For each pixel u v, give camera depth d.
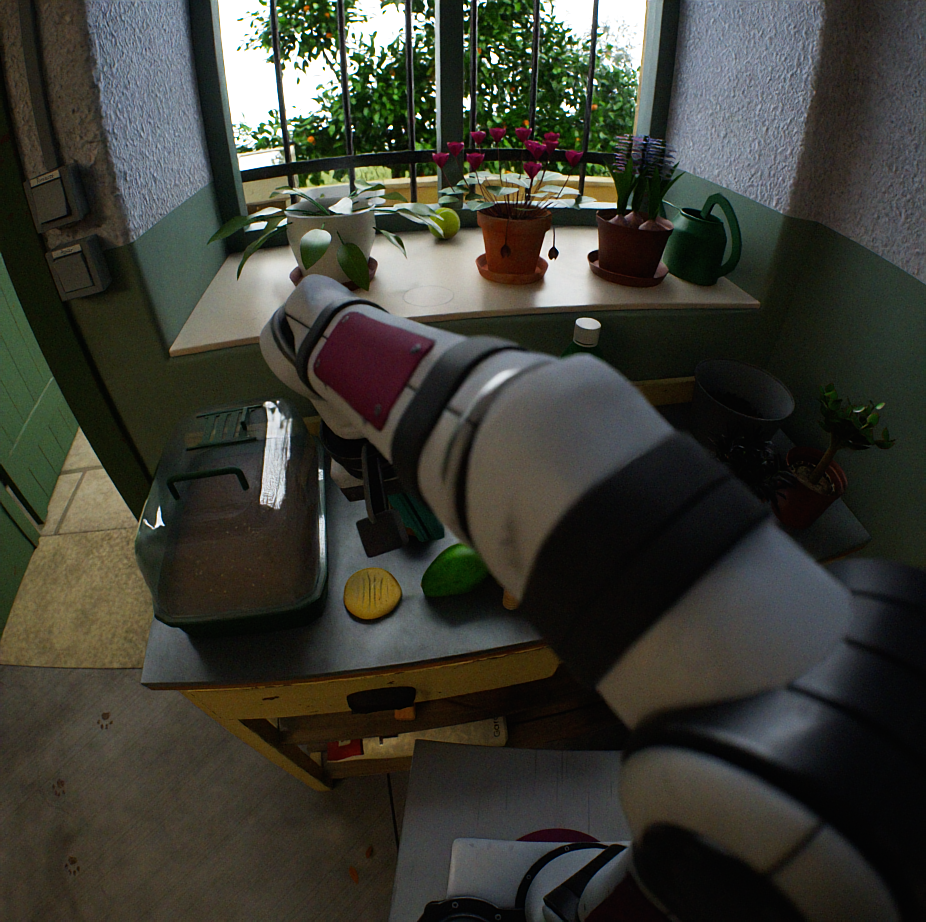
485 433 0.097
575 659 0.092
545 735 1.050
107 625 1.306
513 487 0.092
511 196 4.179
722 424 0.697
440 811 0.506
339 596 0.553
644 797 0.067
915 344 0.521
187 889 0.765
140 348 0.605
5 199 0.399
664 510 0.077
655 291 0.765
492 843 0.347
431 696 0.576
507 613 0.539
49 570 1.439
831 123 0.538
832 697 0.052
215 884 0.791
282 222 0.943
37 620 1.276
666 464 0.084
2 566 1.287
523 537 0.094
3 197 0.397
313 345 0.210
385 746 0.950
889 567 0.069
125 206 0.484
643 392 0.811
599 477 0.084
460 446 0.108
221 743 1.078
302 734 0.749
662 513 0.077
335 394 0.183
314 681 0.493
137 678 1.186
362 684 0.514
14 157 0.372
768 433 0.680
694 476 0.082
